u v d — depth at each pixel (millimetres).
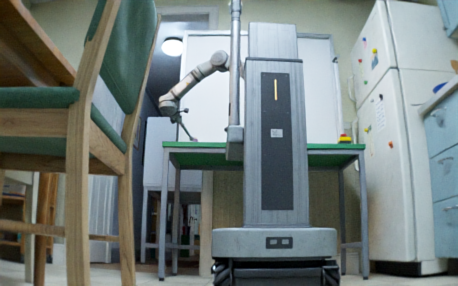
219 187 2641
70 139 670
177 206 2499
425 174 1870
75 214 632
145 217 3804
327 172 2665
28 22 883
